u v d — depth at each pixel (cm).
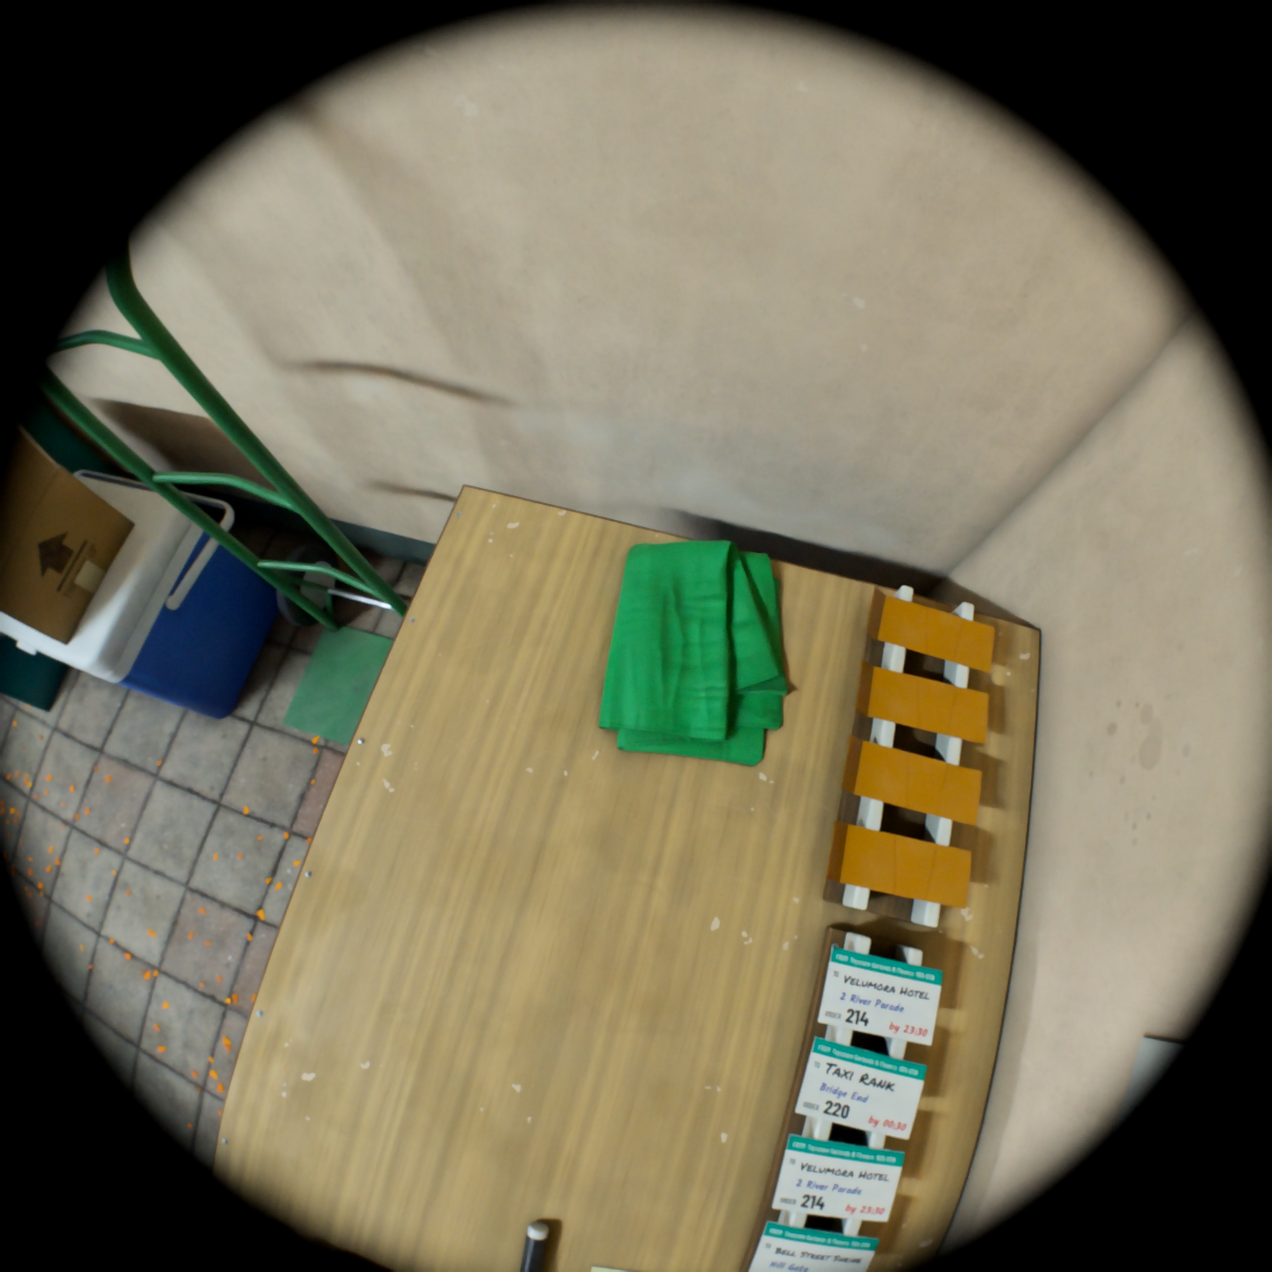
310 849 51.0
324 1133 43.1
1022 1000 44.8
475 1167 42.6
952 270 45.8
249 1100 43.7
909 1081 41.0
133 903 117.5
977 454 64.2
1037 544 62.7
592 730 54.6
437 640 57.7
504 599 59.1
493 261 58.1
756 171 43.2
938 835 47.4
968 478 68.2
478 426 86.2
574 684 56.1
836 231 46.0
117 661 97.5
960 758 53.5
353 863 50.7
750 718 54.2
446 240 56.7
